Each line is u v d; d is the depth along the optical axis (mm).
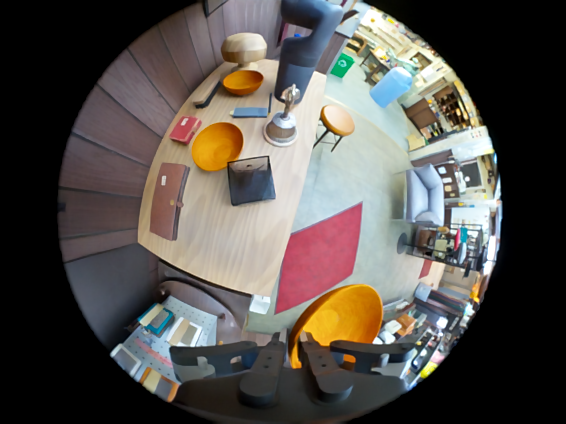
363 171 1319
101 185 82
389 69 758
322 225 1229
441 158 829
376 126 1396
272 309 1159
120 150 115
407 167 1494
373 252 1333
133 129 129
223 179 278
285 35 365
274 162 294
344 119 807
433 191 882
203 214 271
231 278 277
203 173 271
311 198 1224
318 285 1222
